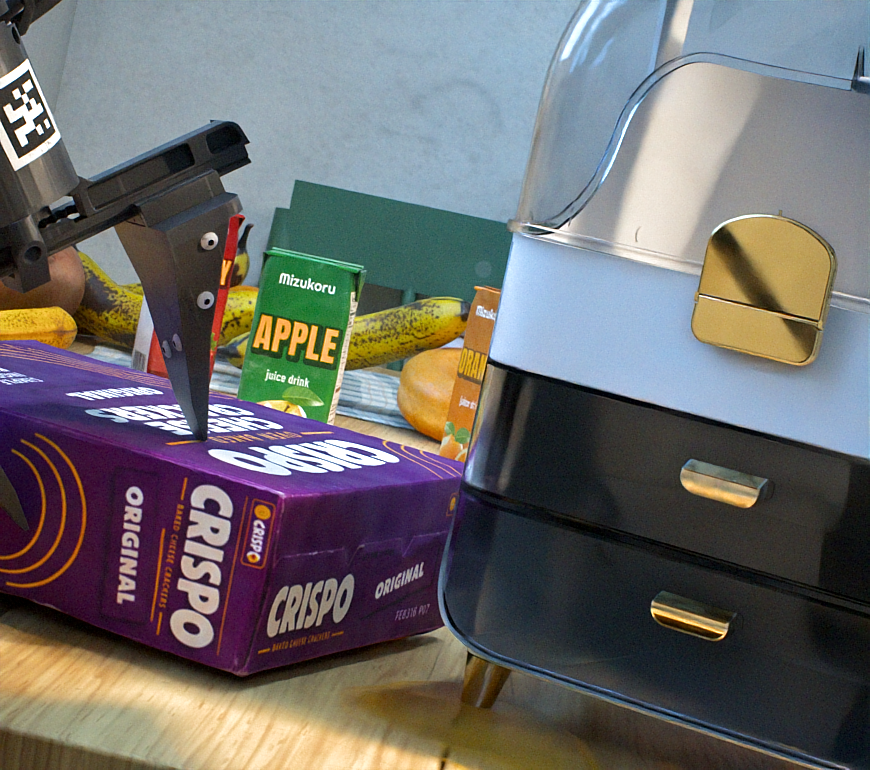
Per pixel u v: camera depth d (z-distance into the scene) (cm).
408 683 79.0
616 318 72.5
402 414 151.1
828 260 68.2
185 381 77.0
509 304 75.2
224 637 73.5
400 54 208.3
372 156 209.3
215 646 73.6
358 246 202.2
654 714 71.7
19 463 76.7
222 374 163.0
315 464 79.5
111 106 210.7
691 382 71.1
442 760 70.4
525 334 74.3
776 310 69.7
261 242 210.7
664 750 77.1
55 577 76.0
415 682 79.4
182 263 74.4
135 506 74.7
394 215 202.1
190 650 74.1
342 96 209.0
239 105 209.8
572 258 73.4
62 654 72.9
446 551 77.8
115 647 75.4
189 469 73.9
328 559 76.5
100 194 75.8
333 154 209.5
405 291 202.9
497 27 207.4
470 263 202.7
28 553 76.4
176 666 74.6
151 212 75.3
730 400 70.4
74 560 75.7
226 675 74.9
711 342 70.1
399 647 84.8
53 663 71.5
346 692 76.0
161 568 74.4
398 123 208.8
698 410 71.0
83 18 210.2
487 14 207.4
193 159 76.6
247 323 160.1
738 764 77.2
